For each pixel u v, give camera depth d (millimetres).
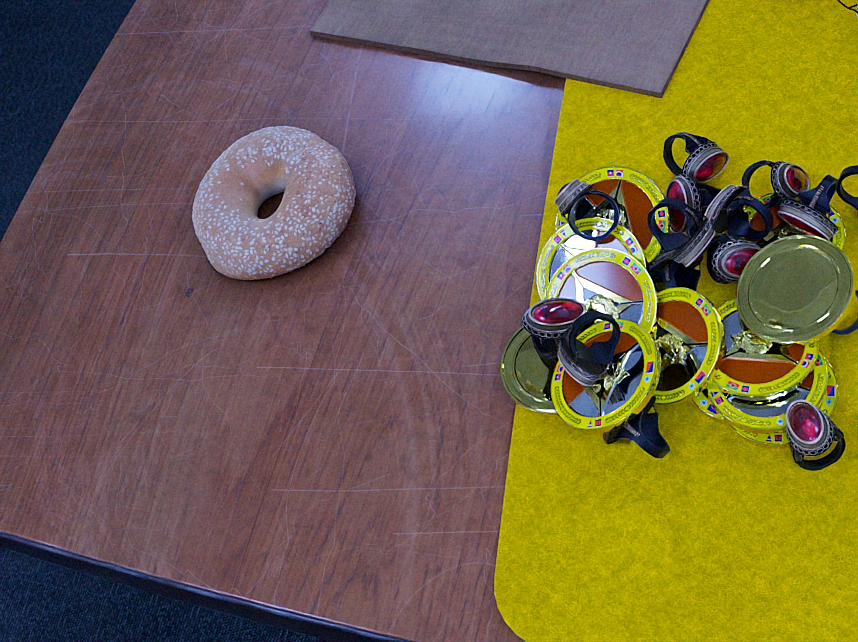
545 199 598
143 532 520
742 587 501
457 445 537
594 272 545
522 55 635
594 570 506
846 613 494
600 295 543
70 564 533
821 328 524
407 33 651
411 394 550
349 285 579
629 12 648
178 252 593
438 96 633
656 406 541
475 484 528
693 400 533
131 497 528
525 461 530
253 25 668
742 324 541
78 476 534
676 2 650
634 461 529
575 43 637
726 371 529
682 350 531
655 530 514
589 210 558
